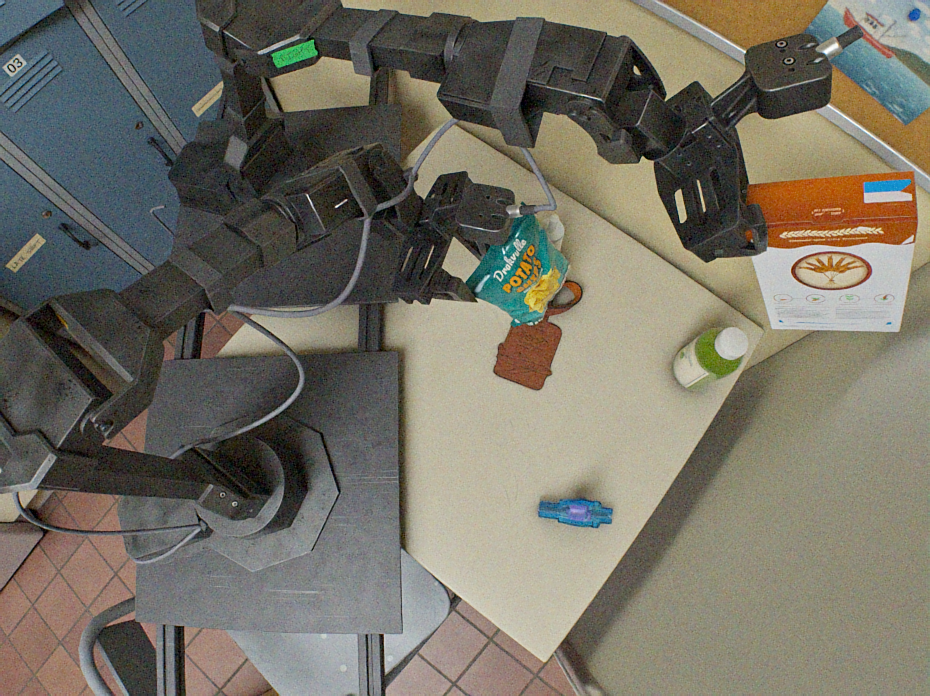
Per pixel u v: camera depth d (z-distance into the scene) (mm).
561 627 654
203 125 869
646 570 692
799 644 316
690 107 334
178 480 436
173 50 1063
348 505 670
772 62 288
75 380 265
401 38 355
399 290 521
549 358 765
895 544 297
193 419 705
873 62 386
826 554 362
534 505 704
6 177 907
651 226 816
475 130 935
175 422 703
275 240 373
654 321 787
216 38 395
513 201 456
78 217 1125
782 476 524
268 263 381
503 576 675
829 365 598
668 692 417
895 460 357
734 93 309
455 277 543
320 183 378
